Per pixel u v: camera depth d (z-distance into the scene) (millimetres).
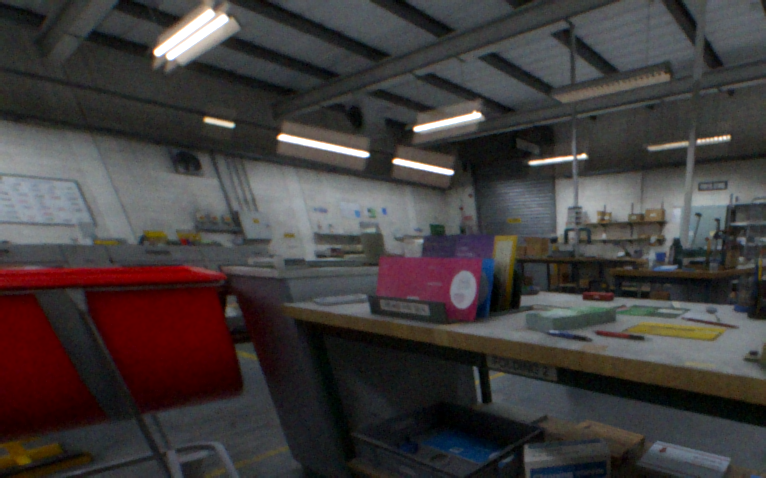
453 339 848
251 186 7584
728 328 895
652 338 782
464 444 1529
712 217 7337
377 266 1609
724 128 7184
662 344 731
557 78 6667
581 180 8935
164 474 1201
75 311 1011
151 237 5651
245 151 7415
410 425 1588
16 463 1800
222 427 2202
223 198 7281
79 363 1040
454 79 6746
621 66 6215
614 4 4007
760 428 2258
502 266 1088
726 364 603
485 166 10083
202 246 5794
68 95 5682
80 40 4808
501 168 9857
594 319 914
